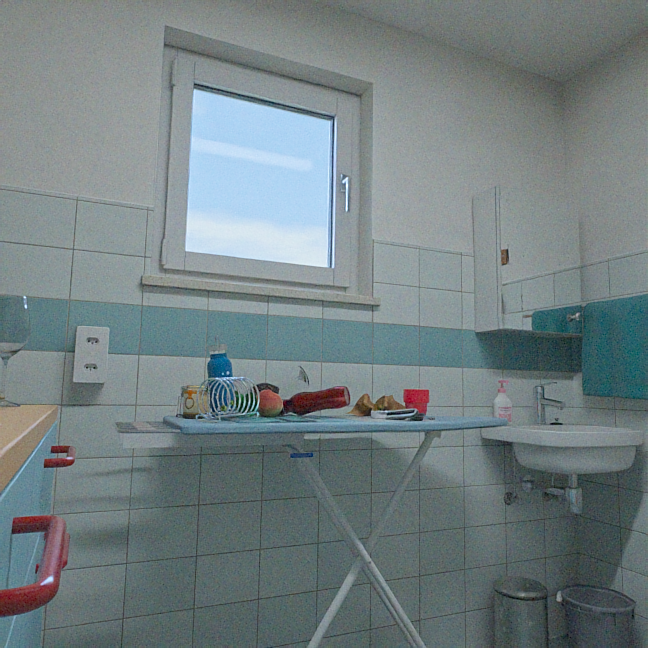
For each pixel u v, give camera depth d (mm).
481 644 2007
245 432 1291
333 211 2053
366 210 2055
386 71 2103
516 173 2326
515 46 2247
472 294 2156
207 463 1671
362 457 1887
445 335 2083
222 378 1353
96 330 1529
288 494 1766
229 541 1674
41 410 974
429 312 2063
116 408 1582
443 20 2097
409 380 1997
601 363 2108
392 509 1627
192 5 1808
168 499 1614
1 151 1533
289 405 1680
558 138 2453
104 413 1567
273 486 1748
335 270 2015
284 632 1715
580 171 2375
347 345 1908
